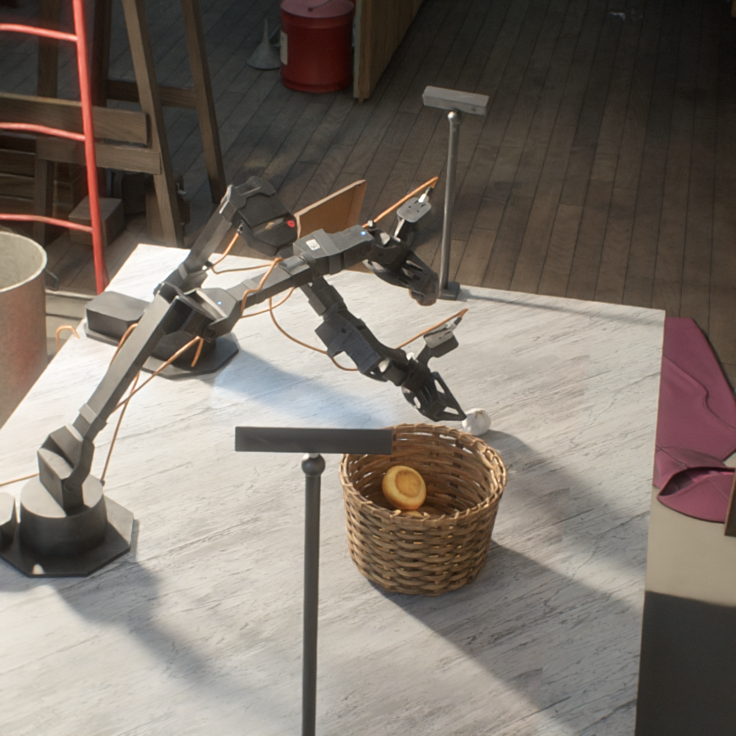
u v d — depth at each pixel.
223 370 2.730
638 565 2.296
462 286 3.033
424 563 2.164
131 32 4.182
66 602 2.179
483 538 2.196
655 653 3.168
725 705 3.046
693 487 3.621
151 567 2.252
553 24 6.555
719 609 3.295
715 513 3.562
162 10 6.529
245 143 5.355
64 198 4.687
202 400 2.643
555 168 5.264
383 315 2.922
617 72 6.083
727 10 6.784
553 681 2.075
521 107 5.734
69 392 2.650
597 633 2.162
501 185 5.130
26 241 3.689
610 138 5.507
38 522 2.223
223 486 2.430
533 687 2.064
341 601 2.201
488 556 2.301
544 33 6.453
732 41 6.437
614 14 6.691
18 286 3.494
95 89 4.800
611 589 2.246
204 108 4.755
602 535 2.356
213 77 5.885
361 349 2.425
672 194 5.113
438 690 2.052
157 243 4.676
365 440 1.600
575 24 6.564
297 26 5.657
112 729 1.971
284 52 5.766
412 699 2.036
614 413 2.654
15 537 2.287
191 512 2.369
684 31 6.528
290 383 2.701
